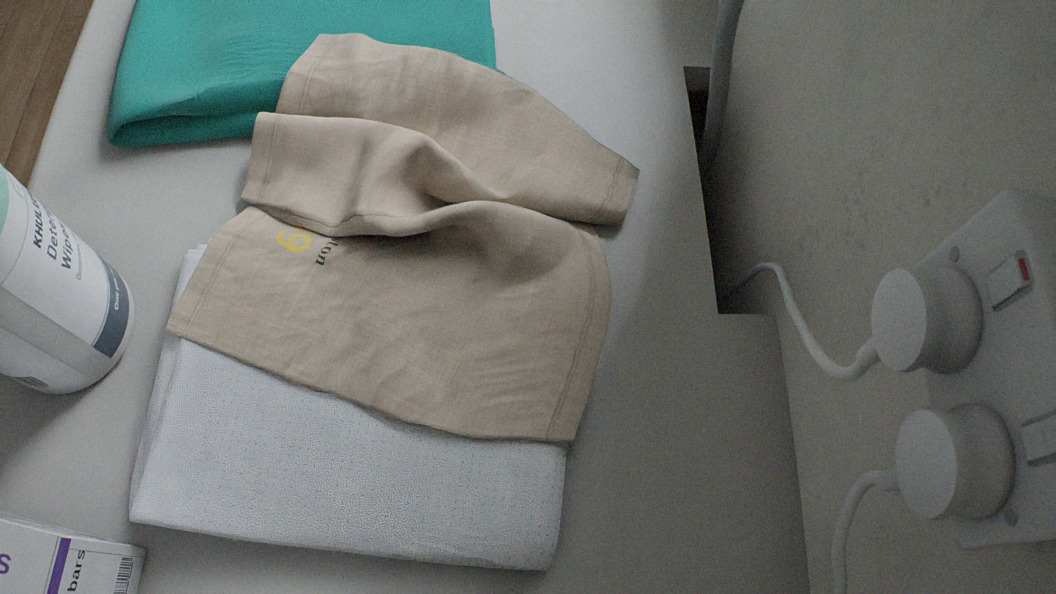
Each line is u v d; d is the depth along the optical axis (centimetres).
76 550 33.6
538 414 43.0
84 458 43.2
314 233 48.1
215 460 41.8
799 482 44.8
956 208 28.2
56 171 51.2
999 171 25.2
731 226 59.1
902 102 32.1
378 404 43.1
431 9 57.4
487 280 46.4
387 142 48.4
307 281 45.9
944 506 21.1
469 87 52.0
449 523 41.1
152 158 51.9
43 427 43.8
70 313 39.1
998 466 20.7
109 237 49.2
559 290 45.7
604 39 57.9
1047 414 19.2
